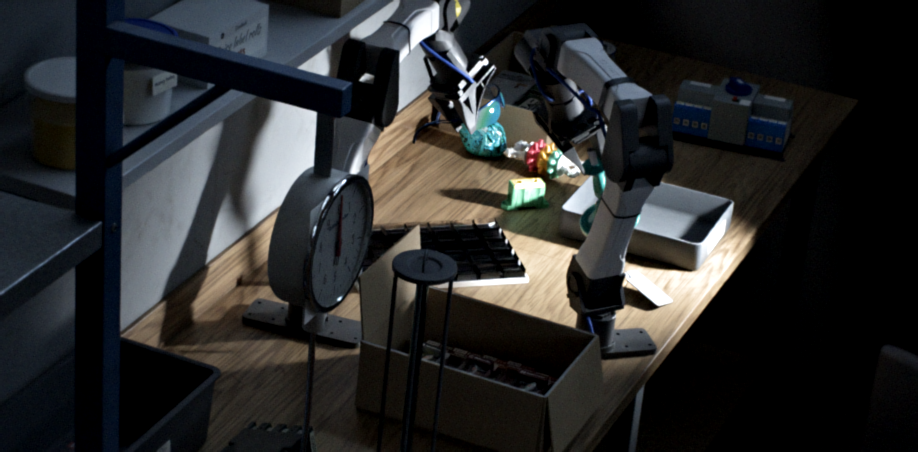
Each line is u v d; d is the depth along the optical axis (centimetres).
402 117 423.3
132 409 337.5
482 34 452.4
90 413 239.2
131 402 337.1
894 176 534.2
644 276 389.9
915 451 400.9
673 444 460.8
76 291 233.3
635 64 472.0
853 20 523.1
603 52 353.2
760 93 463.7
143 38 216.9
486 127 423.9
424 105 431.9
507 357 354.7
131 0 320.6
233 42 309.1
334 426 340.2
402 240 346.9
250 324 365.0
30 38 298.9
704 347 496.7
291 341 361.3
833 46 504.8
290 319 363.4
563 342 349.1
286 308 368.4
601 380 348.1
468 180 417.6
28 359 320.5
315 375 352.7
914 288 543.4
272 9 333.2
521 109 427.1
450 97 388.4
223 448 319.6
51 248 222.1
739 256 401.7
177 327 359.7
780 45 488.8
